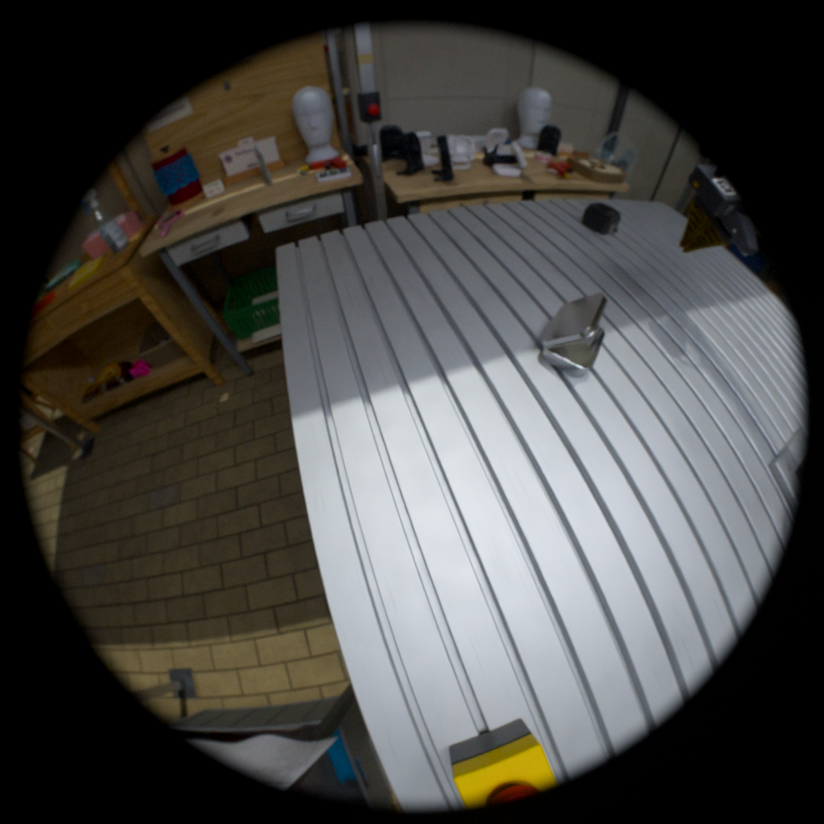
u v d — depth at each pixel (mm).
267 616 876
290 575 950
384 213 869
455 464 304
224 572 949
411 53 795
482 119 1118
